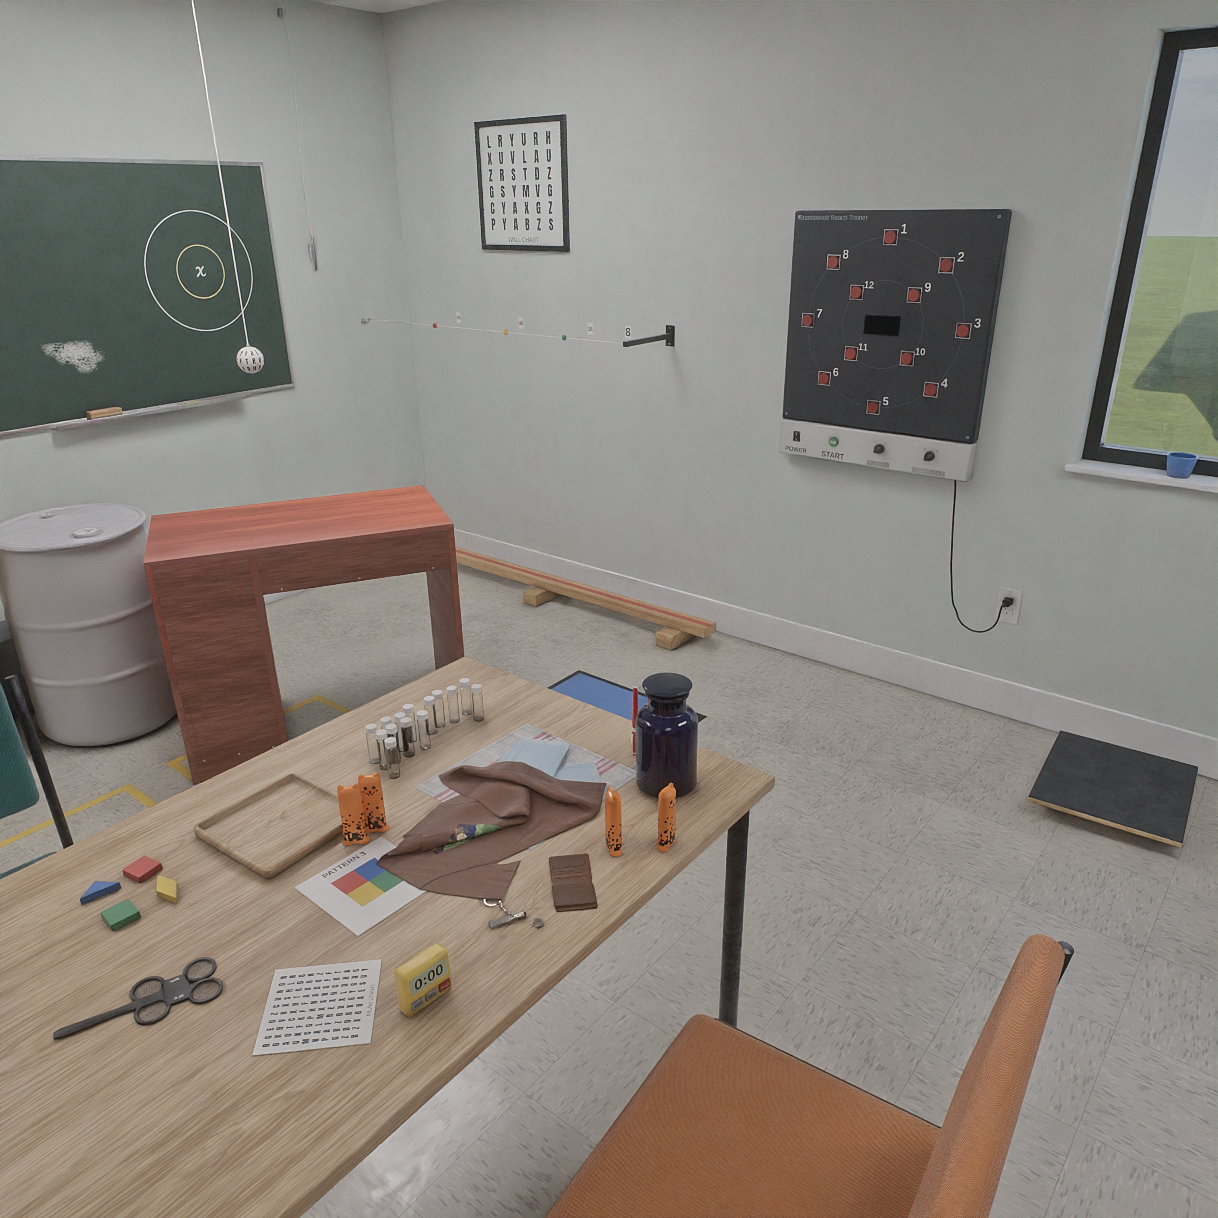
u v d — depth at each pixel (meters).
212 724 2.926
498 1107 1.903
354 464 4.549
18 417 3.350
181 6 3.450
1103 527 2.922
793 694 3.483
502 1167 1.784
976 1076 0.973
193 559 2.721
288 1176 0.990
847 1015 2.107
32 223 3.238
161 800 2.906
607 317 3.850
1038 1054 2.005
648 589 4.170
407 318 4.584
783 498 3.606
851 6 2.893
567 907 1.360
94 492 3.628
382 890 1.401
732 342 3.527
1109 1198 1.715
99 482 3.634
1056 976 1.092
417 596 4.402
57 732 3.153
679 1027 2.082
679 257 3.551
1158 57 2.521
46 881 1.431
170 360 3.723
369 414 4.547
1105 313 2.756
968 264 2.870
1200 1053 2.002
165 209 3.569
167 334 3.689
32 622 2.980
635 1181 1.274
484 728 1.834
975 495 3.140
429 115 4.098
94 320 3.468
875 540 3.421
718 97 3.253
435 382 4.629
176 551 2.760
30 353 3.330
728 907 1.764
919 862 2.591
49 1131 1.042
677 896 2.475
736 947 1.799
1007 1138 0.904
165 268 3.622
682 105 3.346
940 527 3.252
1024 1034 1.005
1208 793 2.874
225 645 2.849
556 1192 1.737
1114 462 2.921
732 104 3.230
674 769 1.578
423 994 1.184
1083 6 2.532
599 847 1.491
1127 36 2.493
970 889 2.487
